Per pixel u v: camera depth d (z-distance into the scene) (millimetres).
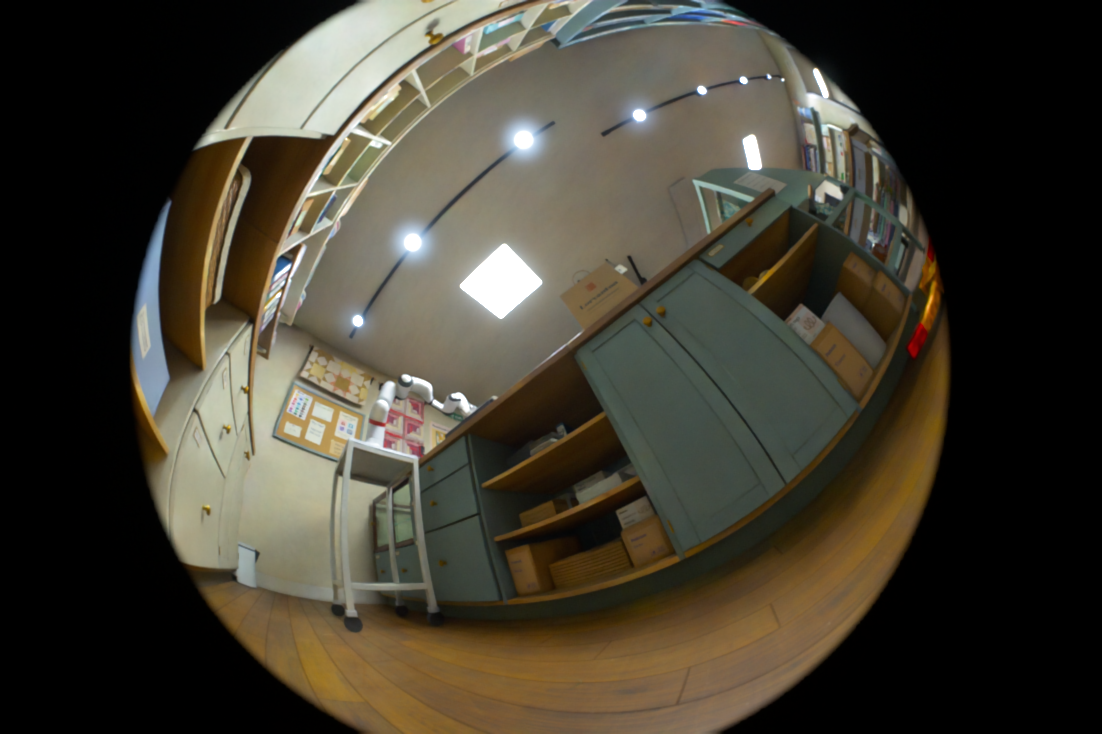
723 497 425
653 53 765
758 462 403
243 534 473
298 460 1219
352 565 1052
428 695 94
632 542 550
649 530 542
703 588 306
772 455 385
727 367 554
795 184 580
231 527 298
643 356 741
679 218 2242
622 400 718
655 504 533
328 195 678
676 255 2643
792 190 593
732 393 516
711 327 628
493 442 1215
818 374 360
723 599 213
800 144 1265
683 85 1031
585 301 1017
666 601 342
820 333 405
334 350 2132
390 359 2539
